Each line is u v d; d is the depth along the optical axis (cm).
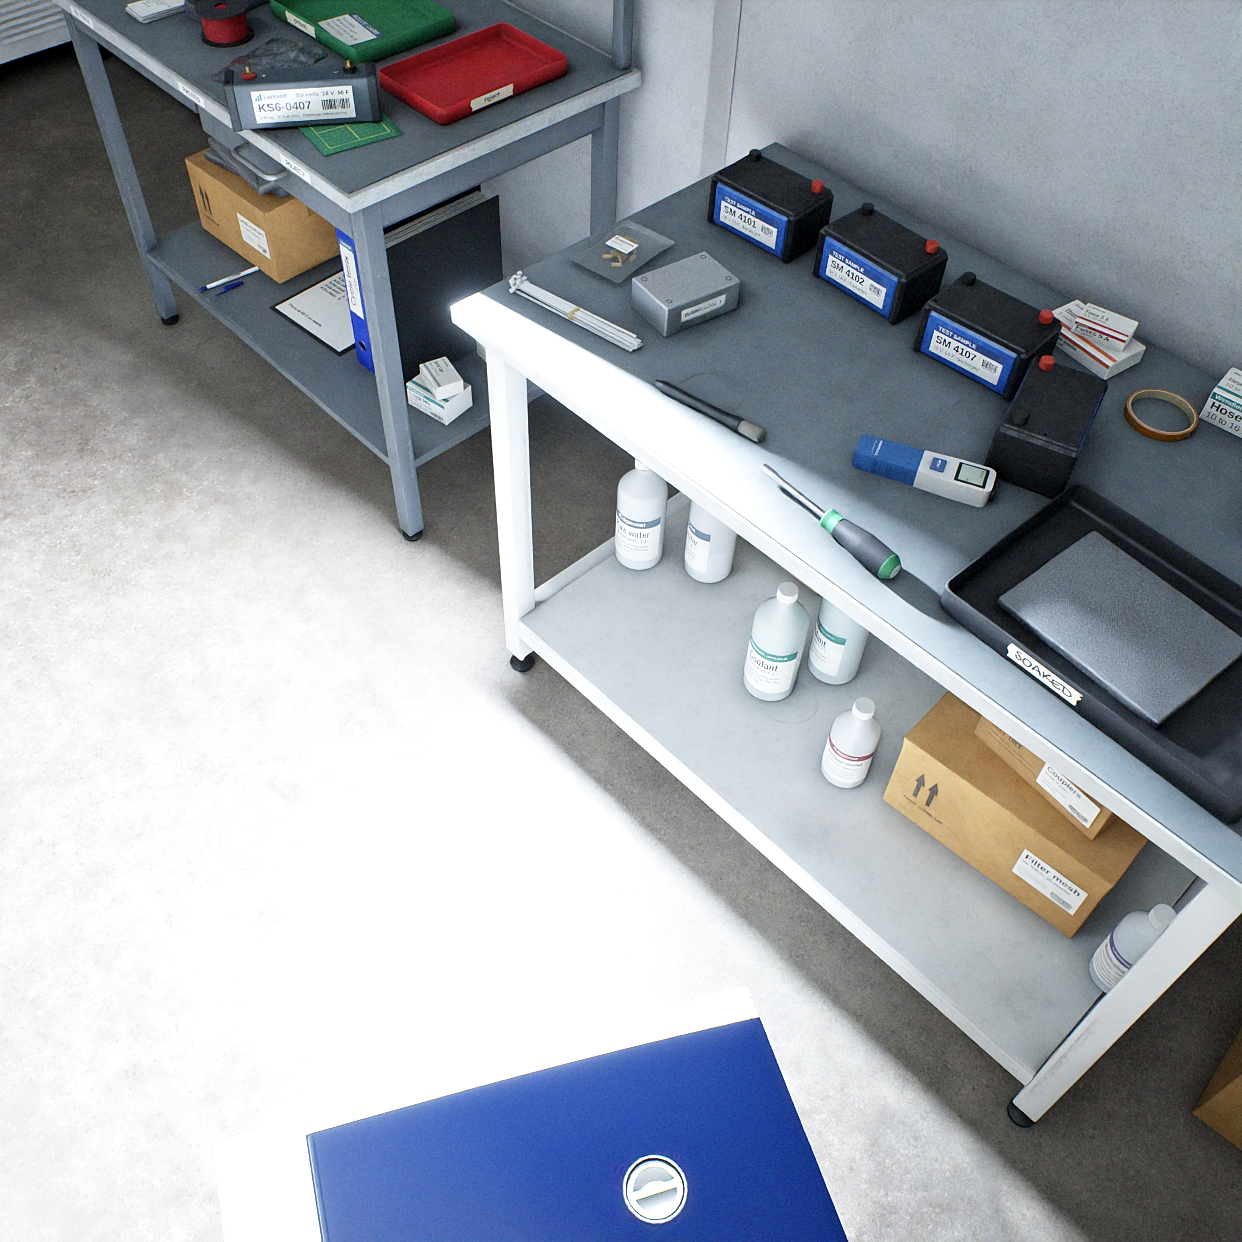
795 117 185.8
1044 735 118.8
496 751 207.7
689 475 140.2
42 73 350.5
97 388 263.5
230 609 225.5
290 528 239.0
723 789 185.8
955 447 144.9
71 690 212.6
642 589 210.9
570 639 203.3
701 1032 129.6
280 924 186.3
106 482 245.4
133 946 183.2
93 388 263.4
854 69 173.1
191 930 185.2
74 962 181.2
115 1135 165.8
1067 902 167.3
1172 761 113.7
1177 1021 181.2
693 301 154.5
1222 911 117.0
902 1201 163.9
